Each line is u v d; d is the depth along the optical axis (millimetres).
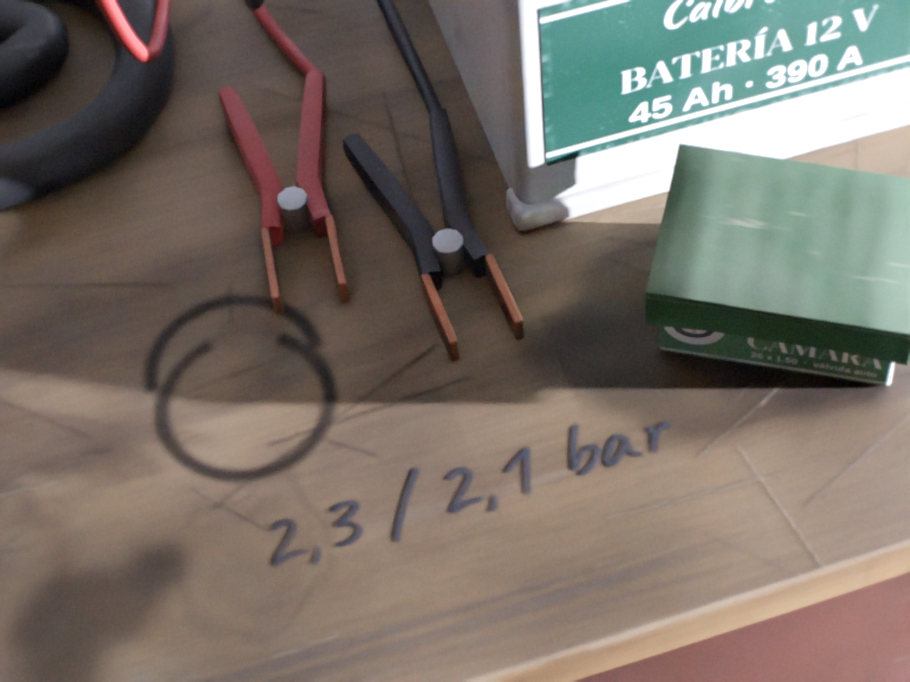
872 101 785
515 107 728
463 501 712
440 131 792
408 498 714
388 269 772
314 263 776
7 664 684
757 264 712
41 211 799
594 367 741
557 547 700
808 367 730
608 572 693
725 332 719
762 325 710
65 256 785
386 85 826
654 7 703
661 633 685
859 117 788
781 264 711
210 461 727
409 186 795
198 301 769
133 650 685
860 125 789
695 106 754
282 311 761
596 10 695
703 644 723
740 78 748
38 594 699
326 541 706
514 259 772
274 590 696
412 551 702
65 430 738
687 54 728
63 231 792
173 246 785
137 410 742
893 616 759
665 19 709
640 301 757
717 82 746
